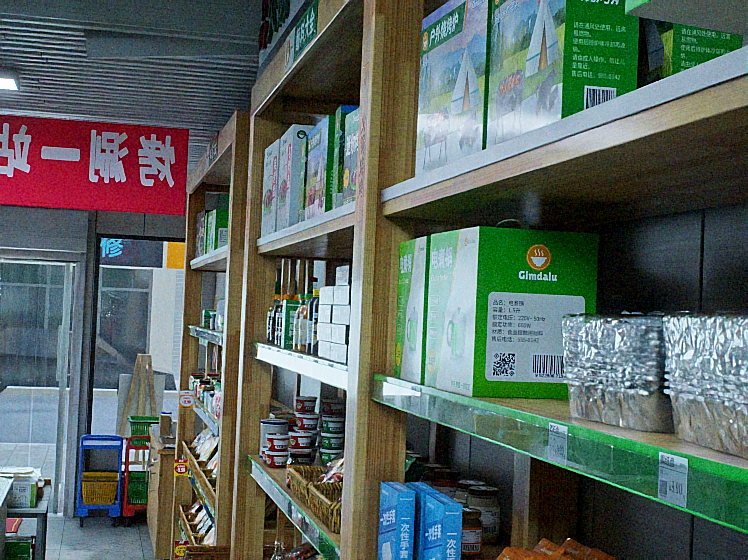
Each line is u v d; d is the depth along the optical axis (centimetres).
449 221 242.5
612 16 150.3
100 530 963.6
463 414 177.6
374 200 236.9
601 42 150.0
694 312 204.2
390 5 238.3
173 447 837.2
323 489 308.2
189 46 454.7
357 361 236.9
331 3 283.8
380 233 237.1
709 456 111.1
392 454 236.9
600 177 158.8
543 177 161.5
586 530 244.0
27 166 636.6
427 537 217.9
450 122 197.1
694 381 118.7
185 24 437.3
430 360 200.5
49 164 639.2
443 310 195.1
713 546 194.2
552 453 142.1
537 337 182.8
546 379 183.1
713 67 108.8
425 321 207.3
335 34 330.5
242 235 484.1
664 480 114.0
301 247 367.1
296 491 326.4
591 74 149.6
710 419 116.8
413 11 239.4
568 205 198.7
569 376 148.4
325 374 285.7
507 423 158.5
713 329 116.0
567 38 149.1
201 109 614.4
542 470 244.5
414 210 220.8
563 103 148.8
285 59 352.5
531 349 182.6
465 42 192.0
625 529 226.3
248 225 425.4
